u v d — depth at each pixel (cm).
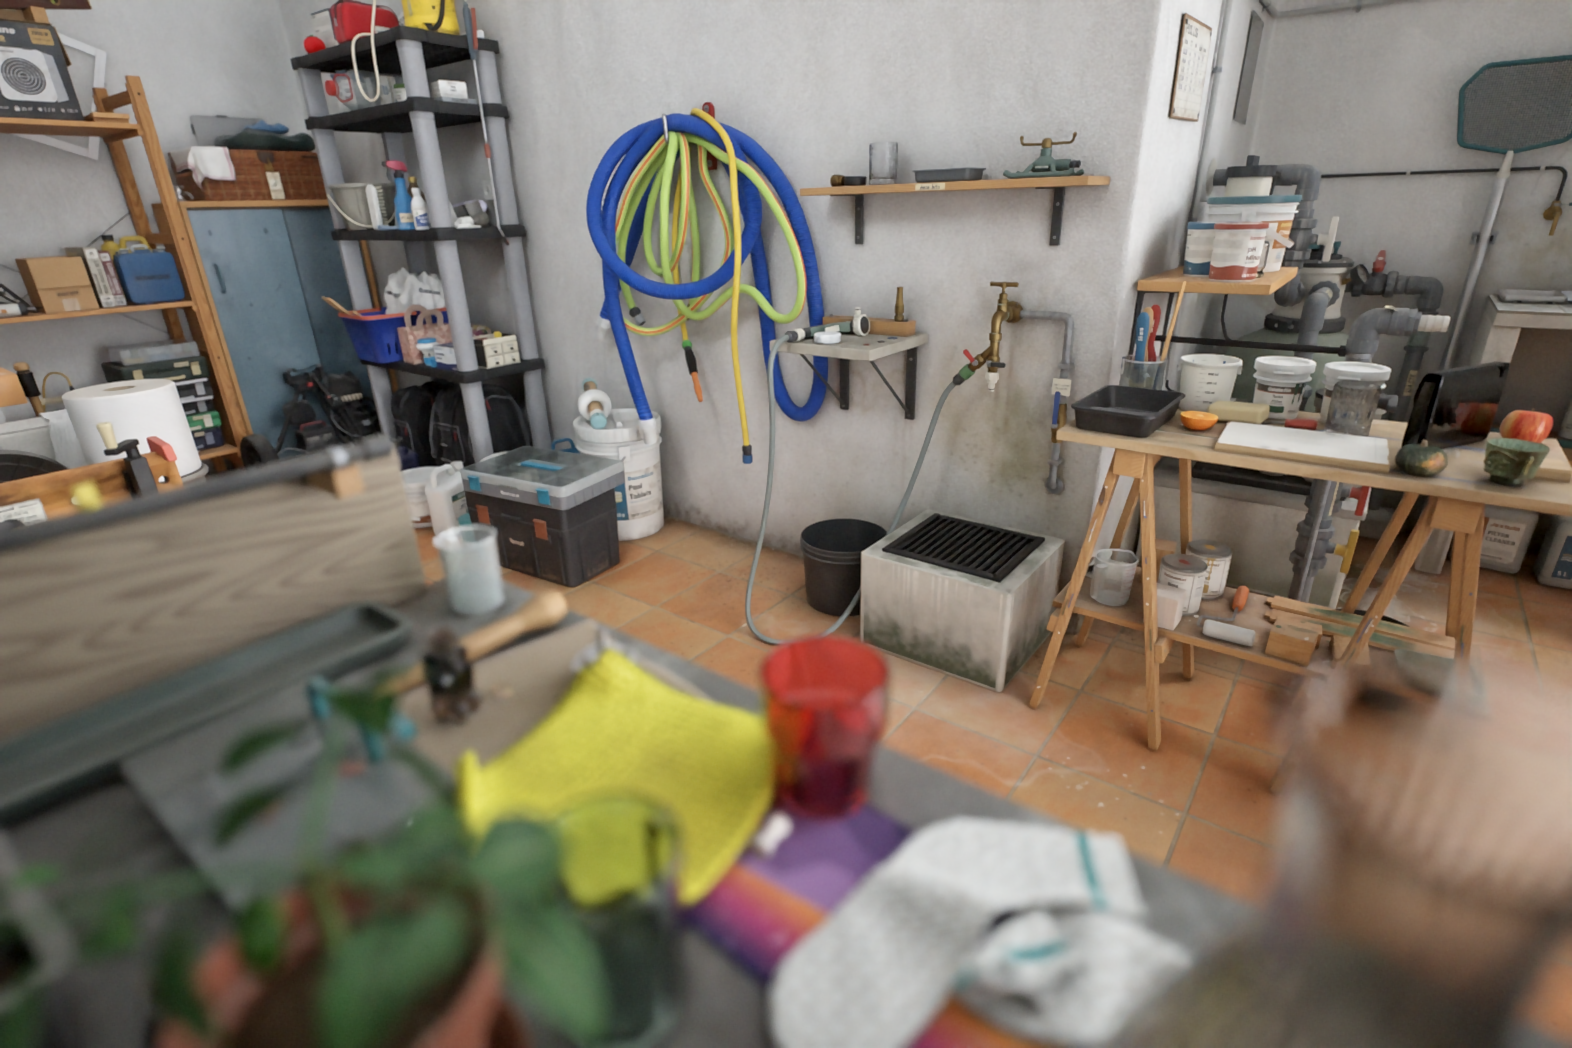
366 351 346.6
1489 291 263.0
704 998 38.6
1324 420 168.6
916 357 235.4
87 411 189.2
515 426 354.0
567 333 334.6
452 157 344.1
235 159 357.8
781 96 235.8
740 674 218.4
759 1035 36.8
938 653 214.6
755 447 288.6
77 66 337.8
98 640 59.7
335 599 73.5
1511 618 235.1
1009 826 48.0
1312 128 277.7
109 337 365.5
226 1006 30.2
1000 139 201.5
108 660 60.5
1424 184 264.5
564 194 307.9
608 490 276.3
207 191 352.0
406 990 20.9
